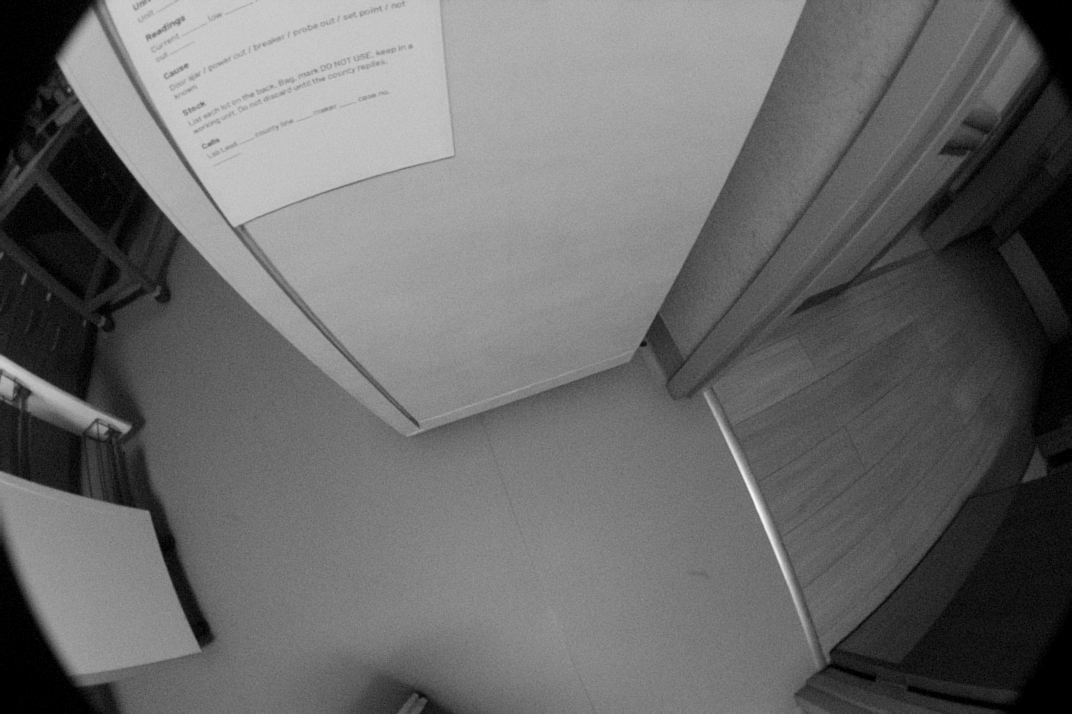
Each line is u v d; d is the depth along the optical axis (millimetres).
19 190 352
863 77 284
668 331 986
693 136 398
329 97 223
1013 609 336
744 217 592
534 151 354
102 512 521
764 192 526
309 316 443
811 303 1219
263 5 138
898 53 226
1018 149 768
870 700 479
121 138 145
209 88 164
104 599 380
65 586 287
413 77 239
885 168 312
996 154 901
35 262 572
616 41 265
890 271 1373
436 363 674
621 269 622
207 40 134
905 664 484
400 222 371
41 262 646
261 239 304
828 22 282
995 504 730
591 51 269
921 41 188
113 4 65
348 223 342
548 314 669
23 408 370
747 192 562
